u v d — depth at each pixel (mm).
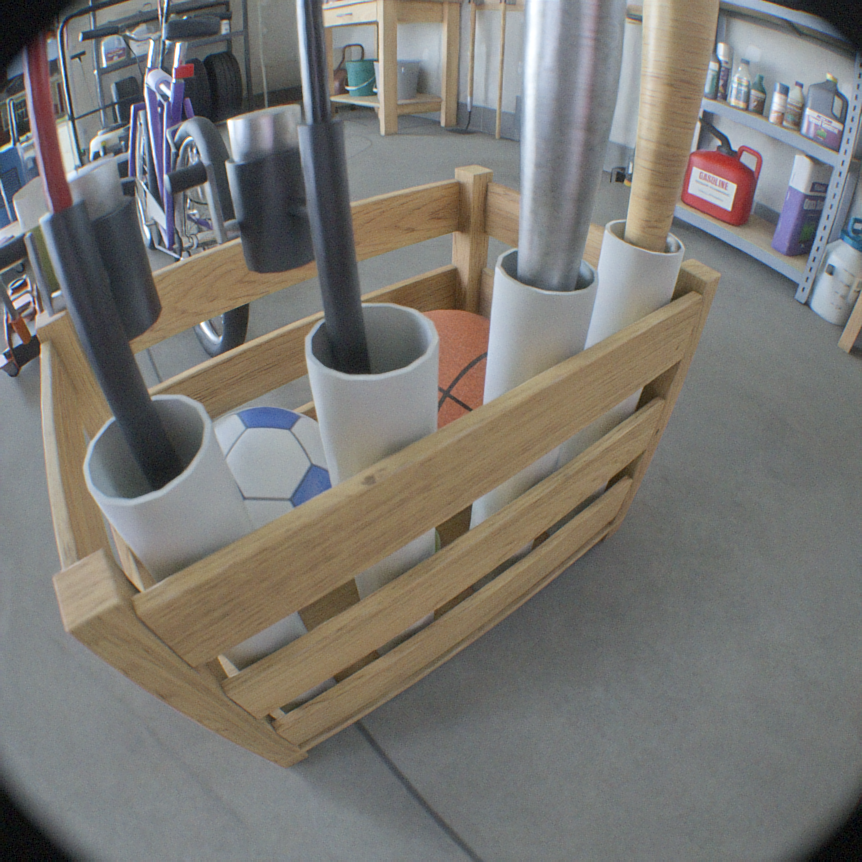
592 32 192
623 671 561
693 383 962
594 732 506
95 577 191
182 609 214
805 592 615
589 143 243
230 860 372
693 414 896
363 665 529
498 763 485
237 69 2795
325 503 247
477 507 496
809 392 963
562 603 634
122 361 188
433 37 2389
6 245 172
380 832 421
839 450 832
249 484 450
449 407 535
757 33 1114
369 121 2771
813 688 502
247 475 452
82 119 2625
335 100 2658
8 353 912
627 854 387
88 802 379
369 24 2482
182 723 490
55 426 283
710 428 870
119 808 387
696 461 811
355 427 267
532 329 328
